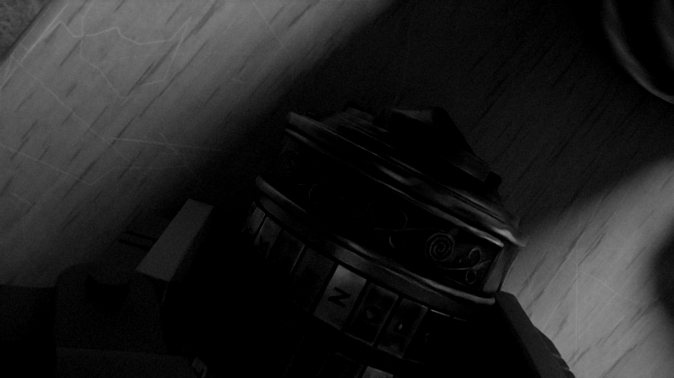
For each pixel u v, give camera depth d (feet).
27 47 0.411
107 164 0.430
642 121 0.486
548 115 0.473
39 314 0.244
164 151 0.434
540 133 0.474
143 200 0.437
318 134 0.323
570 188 0.485
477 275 0.325
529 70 0.465
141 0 0.417
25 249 0.430
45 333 0.234
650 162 0.492
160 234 0.349
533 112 0.471
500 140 0.470
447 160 0.328
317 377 0.312
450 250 0.310
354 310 0.311
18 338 0.226
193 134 0.436
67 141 0.424
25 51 0.411
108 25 0.416
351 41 0.442
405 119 0.330
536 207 0.483
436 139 0.327
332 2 0.436
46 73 0.415
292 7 0.433
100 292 0.241
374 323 0.310
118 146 0.429
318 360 0.311
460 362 0.392
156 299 0.250
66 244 0.434
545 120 0.473
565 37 0.466
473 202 0.313
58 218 0.430
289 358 0.315
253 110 0.439
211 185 0.443
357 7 0.439
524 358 0.310
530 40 0.462
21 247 0.429
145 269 0.278
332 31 0.439
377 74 0.449
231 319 0.334
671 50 0.387
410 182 0.299
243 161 0.444
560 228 0.489
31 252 0.431
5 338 0.223
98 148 0.427
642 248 0.503
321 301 0.311
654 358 0.521
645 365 0.521
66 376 0.166
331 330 0.312
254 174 0.446
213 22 0.426
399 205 0.304
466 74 0.459
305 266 0.315
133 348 0.215
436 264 0.310
